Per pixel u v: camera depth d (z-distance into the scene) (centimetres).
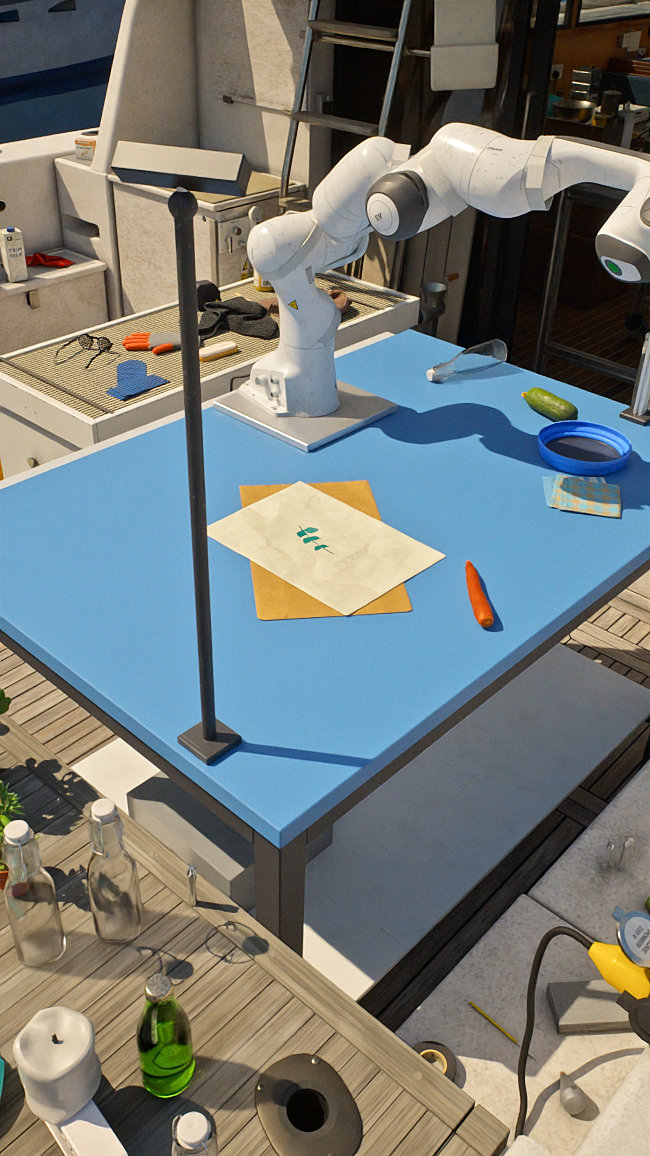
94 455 195.0
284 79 385.6
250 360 283.2
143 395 263.9
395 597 159.0
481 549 171.5
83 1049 92.0
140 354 286.1
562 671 251.3
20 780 137.4
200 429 105.5
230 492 184.9
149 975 113.7
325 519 177.6
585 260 522.0
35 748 142.4
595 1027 145.3
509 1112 136.3
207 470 191.4
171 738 132.1
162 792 197.5
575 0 591.5
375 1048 107.3
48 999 110.9
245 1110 101.6
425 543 172.6
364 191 170.8
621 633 303.7
